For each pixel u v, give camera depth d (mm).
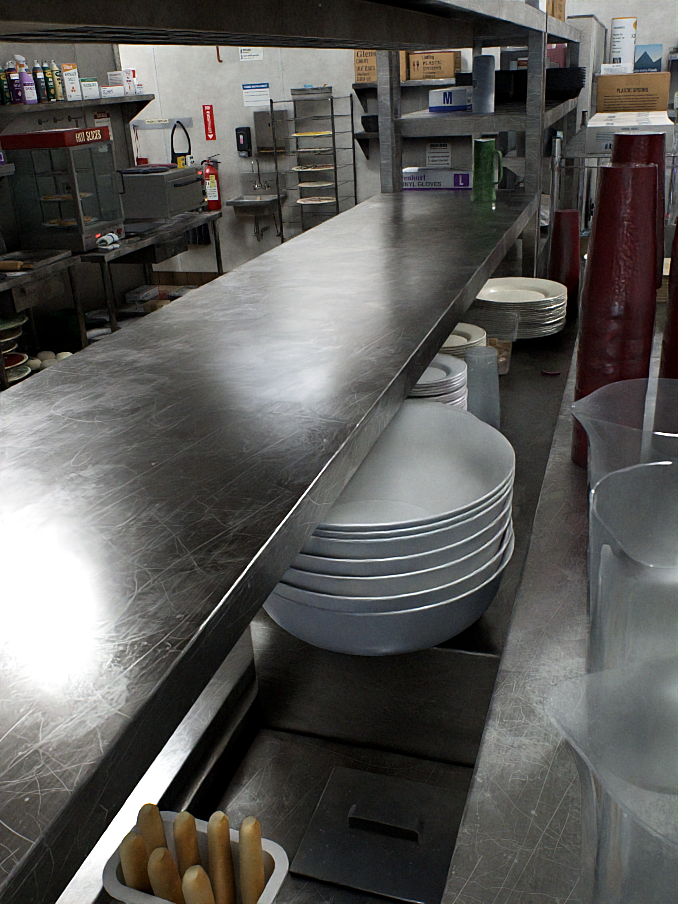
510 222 1881
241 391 958
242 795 1013
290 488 726
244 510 694
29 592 598
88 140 5132
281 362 1047
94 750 451
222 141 7529
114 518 694
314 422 861
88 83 5596
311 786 1020
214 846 803
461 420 1054
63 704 486
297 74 7076
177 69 7379
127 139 6521
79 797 428
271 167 7489
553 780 593
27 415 926
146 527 677
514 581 1092
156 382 1003
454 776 1022
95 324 6127
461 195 2318
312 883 895
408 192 2431
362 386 951
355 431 840
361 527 813
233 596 592
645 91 3033
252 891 802
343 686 1048
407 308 1249
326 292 1368
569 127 3600
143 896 778
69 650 533
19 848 393
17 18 550
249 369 1028
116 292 6593
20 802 420
